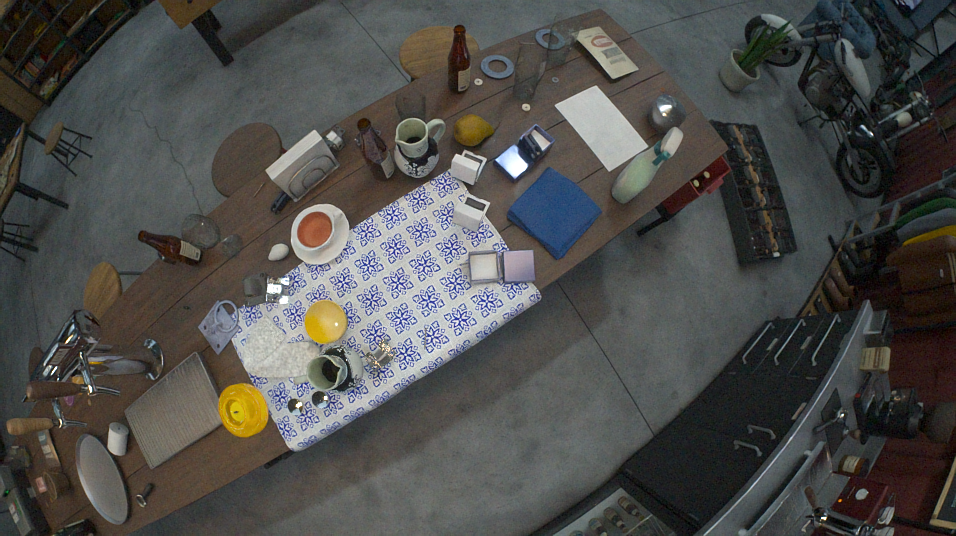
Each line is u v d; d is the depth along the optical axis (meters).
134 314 0.777
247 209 0.838
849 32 1.713
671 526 0.979
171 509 0.675
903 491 0.444
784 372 1.197
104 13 2.056
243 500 1.570
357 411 0.759
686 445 1.344
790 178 2.022
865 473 0.657
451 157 0.870
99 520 0.625
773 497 0.796
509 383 1.740
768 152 2.051
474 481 1.645
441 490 1.632
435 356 0.780
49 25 1.350
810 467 0.730
